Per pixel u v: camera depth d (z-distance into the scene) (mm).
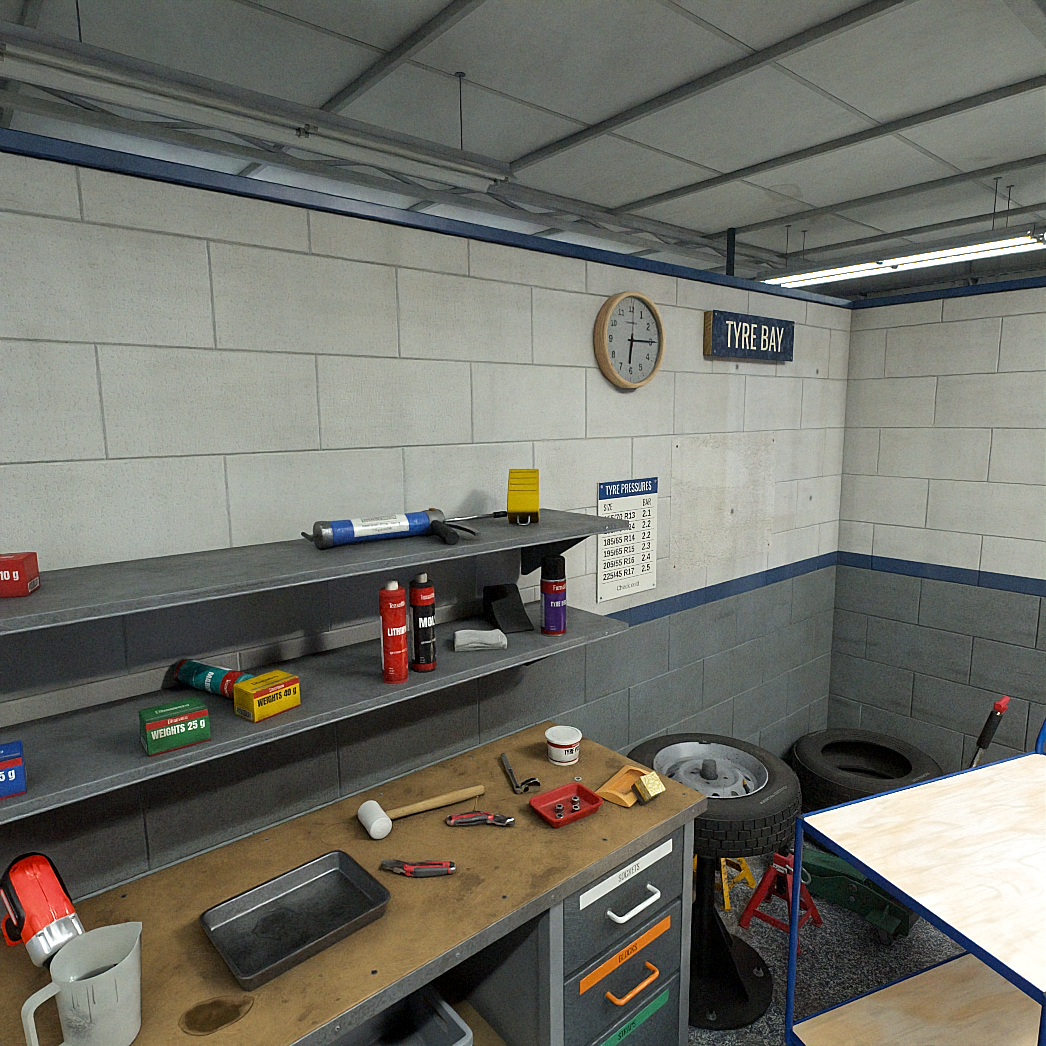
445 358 1828
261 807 1639
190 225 1406
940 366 2956
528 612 1991
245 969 1221
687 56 3688
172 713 1191
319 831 1632
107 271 1323
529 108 4292
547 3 3198
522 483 1796
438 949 1267
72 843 1392
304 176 5455
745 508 2820
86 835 1407
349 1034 1658
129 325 1356
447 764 1938
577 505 2203
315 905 1379
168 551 1447
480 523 1813
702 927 2258
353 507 1706
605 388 2225
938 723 3117
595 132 4548
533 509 1745
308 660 1620
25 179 1229
